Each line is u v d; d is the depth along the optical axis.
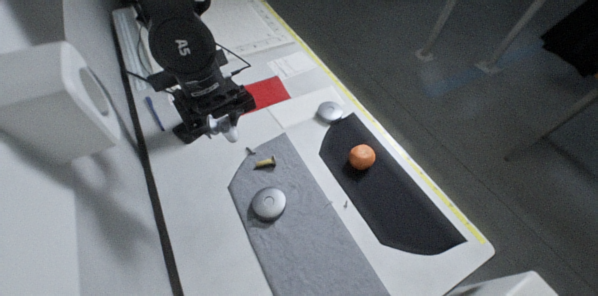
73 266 0.163
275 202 0.557
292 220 0.560
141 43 0.908
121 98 0.714
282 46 0.937
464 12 3.100
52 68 0.159
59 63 0.162
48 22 0.280
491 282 0.551
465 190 1.660
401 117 2.012
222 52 0.413
